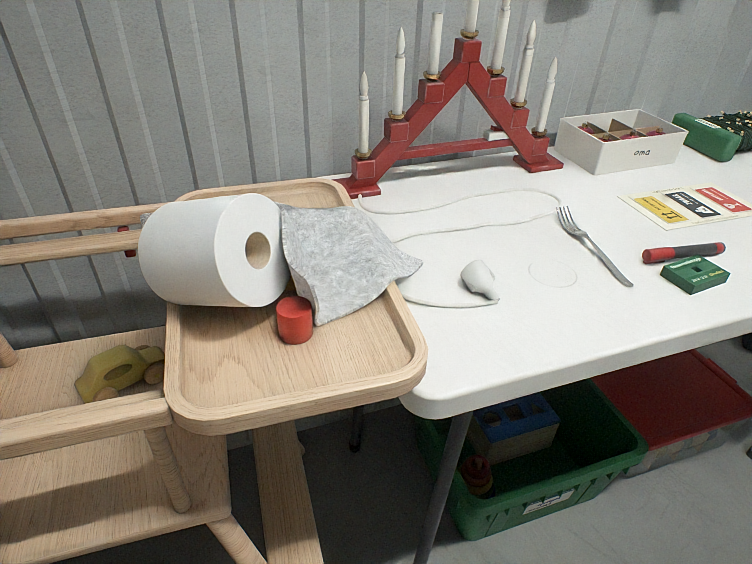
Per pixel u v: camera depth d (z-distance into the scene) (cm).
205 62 78.7
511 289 68.9
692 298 68.2
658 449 130.3
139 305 99.5
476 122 100.0
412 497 124.0
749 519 121.7
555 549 115.0
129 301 97.6
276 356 54.5
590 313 65.3
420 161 100.9
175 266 51.8
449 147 91.0
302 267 64.4
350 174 95.8
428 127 97.2
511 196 90.2
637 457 109.5
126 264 93.7
